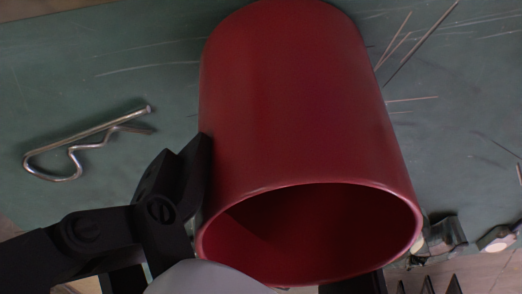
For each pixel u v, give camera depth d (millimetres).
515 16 211
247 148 145
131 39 207
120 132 256
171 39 209
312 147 139
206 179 147
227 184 143
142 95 235
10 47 207
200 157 150
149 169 158
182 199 131
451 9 205
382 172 140
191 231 348
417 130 270
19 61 213
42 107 237
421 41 219
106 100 236
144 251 118
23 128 248
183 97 238
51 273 100
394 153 153
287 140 141
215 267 105
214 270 104
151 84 229
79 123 248
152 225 120
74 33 203
